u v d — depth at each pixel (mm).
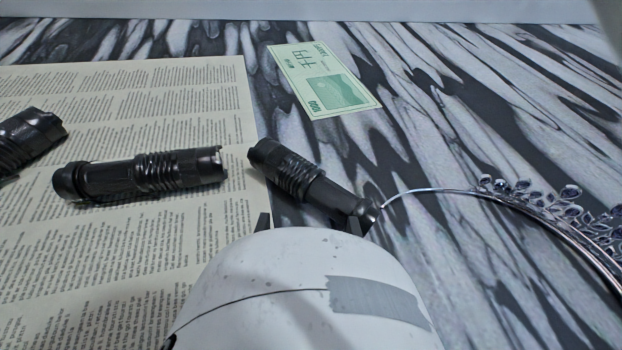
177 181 144
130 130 189
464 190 169
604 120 243
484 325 121
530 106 250
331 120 214
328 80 253
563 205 150
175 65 252
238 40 298
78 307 114
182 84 232
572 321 125
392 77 268
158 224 142
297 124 207
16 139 149
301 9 338
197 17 326
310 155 186
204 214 149
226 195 158
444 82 269
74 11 300
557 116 242
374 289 56
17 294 116
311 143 194
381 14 360
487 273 138
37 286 118
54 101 204
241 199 157
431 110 234
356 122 214
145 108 206
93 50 260
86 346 105
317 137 199
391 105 234
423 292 129
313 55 285
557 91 273
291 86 241
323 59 280
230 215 149
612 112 254
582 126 234
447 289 131
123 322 112
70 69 234
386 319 50
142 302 117
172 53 267
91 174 135
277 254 63
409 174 181
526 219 163
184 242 137
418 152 196
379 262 67
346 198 136
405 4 355
